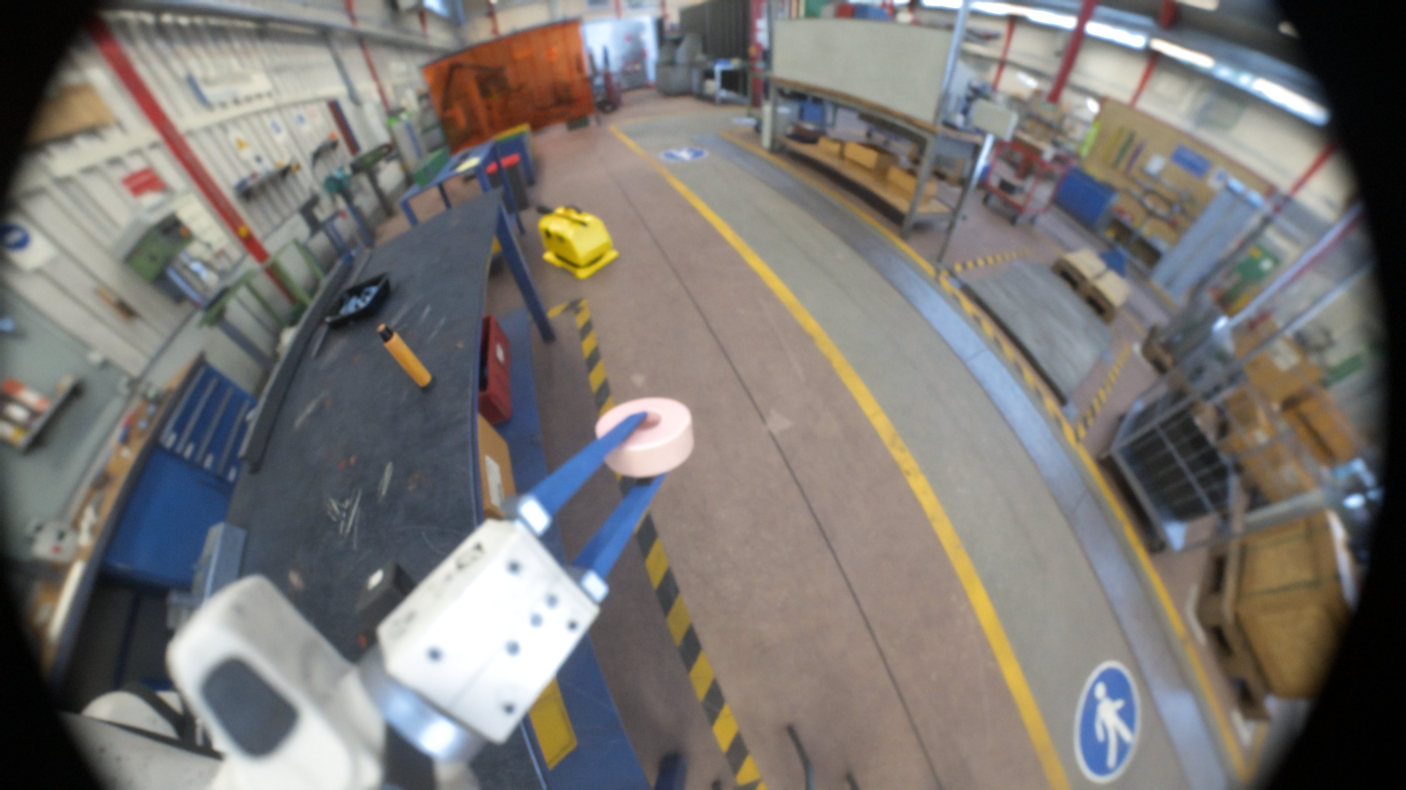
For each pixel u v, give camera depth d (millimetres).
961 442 1152
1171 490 572
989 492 1007
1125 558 645
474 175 3611
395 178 3965
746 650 832
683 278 1802
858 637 807
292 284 1490
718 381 1406
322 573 279
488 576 112
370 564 300
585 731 549
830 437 1230
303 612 238
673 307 1672
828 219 2178
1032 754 375
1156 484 654
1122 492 820
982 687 593
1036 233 2437
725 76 5335
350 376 509
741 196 2401
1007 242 2196
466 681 85
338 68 1980
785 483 1144
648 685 778
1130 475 738
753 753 622
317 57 1569
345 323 608
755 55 4098
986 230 2295
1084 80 3338
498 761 182
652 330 1590
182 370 582
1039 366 1296
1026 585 755
